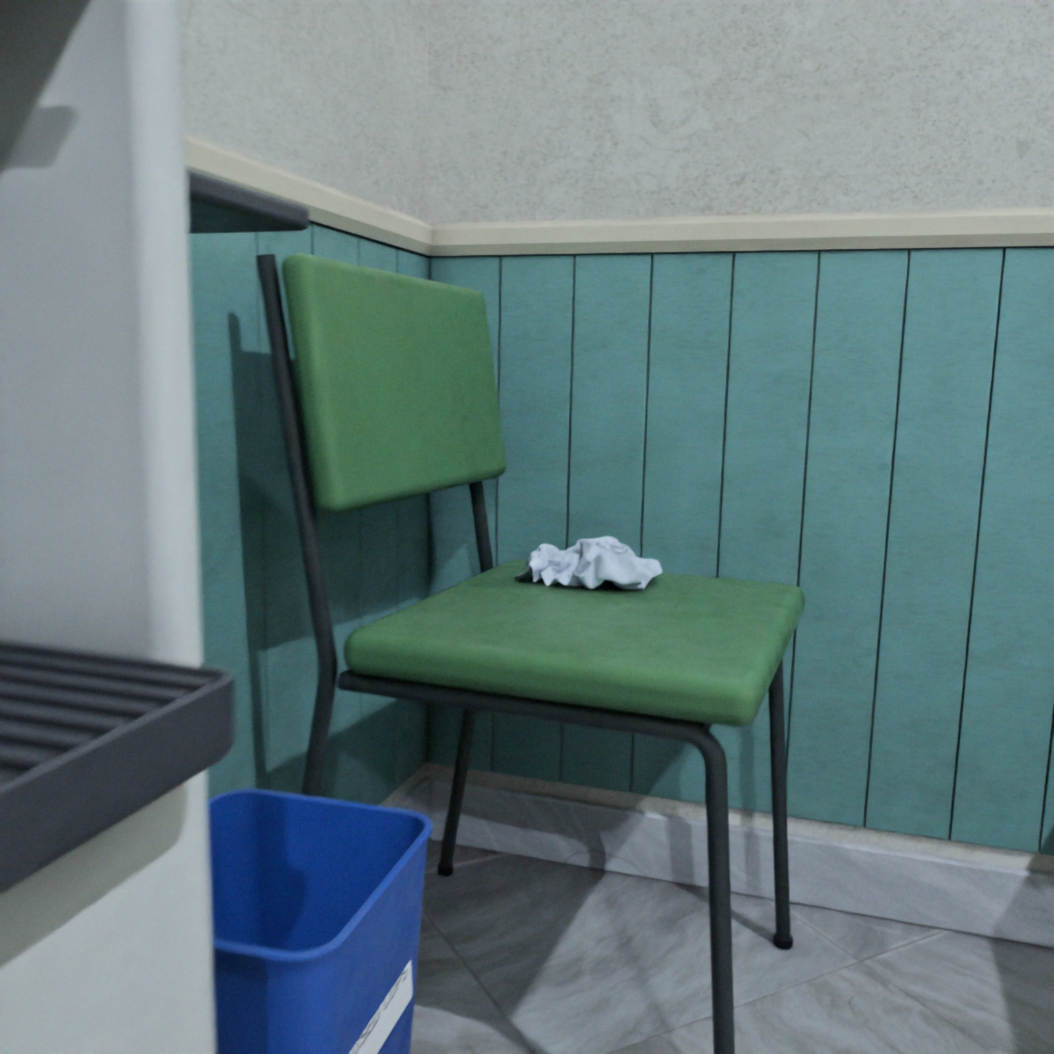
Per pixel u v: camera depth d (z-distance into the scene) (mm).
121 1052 339
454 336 1205
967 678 1291
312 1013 652
